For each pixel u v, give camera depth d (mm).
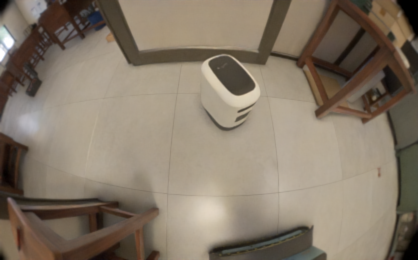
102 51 1090
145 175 681
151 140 746
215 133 753
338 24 489
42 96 971
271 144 724
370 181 570
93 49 1136
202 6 549
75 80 973
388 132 707
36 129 808
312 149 704
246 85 501
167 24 655
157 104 823
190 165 697
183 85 867
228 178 671
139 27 649
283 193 630
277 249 423
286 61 959
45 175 652
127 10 518
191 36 748
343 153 680
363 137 711
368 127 742
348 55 697
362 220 467
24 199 165
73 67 1062
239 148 722
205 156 712
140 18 589
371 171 598
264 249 430
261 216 597
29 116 886
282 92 844
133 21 599
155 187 660
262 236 558
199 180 671
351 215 512
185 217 609
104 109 828
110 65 988
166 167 695
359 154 665
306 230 493
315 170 659
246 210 613
